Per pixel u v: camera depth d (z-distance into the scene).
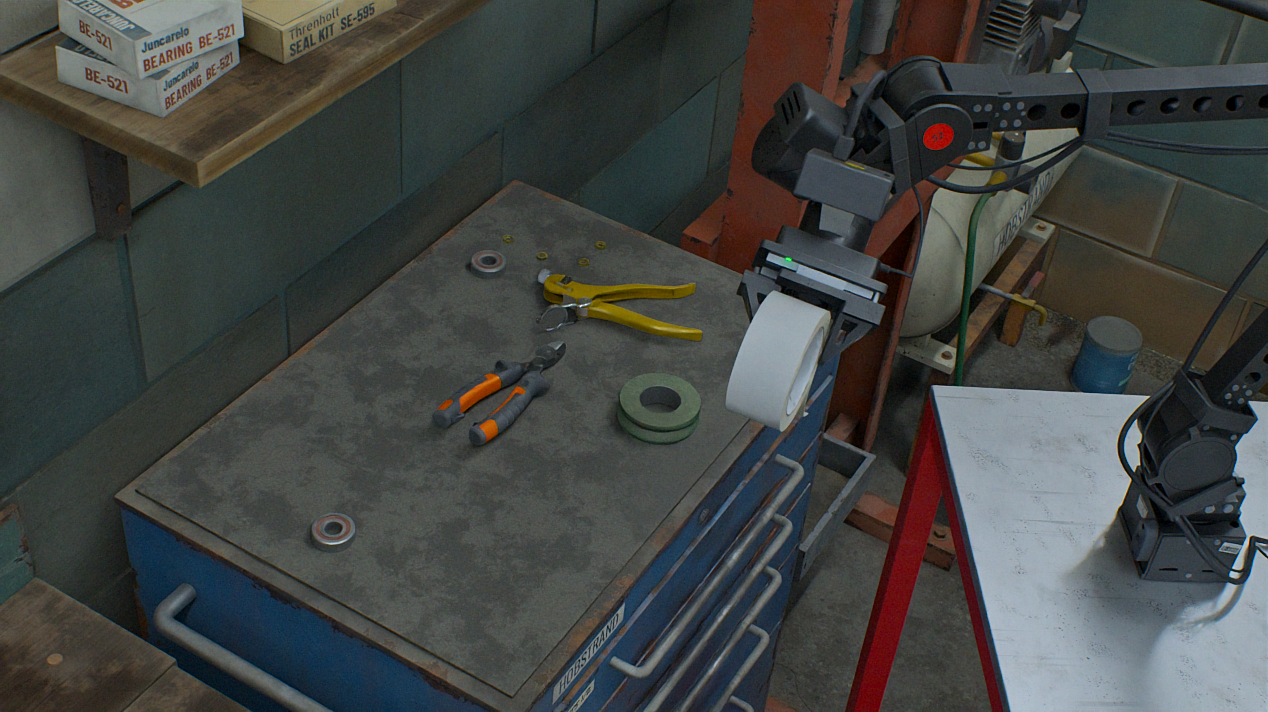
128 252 1.461
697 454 1.634
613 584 1.497
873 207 1.190
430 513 1.540
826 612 2.751
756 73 1.880
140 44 1.153
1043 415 1.804
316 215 1.697
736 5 2.455
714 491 1.630
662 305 1.812
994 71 1.283
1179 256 3.240
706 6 2.359
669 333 1.752
